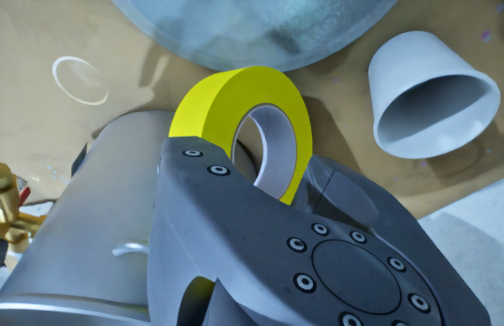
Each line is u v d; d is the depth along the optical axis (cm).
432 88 23.6
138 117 28.9
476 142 29.0
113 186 23.0
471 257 33.0
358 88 25.7
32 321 27.0
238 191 8.9
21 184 42.0
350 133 29.8
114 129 28.8
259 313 6.3
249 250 6.9
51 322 28.9
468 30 21.2
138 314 17.0
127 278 18.6
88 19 23.3
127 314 16.7
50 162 38.4
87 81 27.9
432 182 34.2
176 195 8.7
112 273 18.5
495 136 28.2
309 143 27.0
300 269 6.8
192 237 8.1
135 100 29.2
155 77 26.9
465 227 34.8
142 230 20.8
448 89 22.1
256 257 6.7
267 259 6.8
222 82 18.8
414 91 24.9
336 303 6.2
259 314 6.3
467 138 19.8
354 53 23.4
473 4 19.9
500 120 26.8
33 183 42.7
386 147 21.2
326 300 6.2
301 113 25.5
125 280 18.4
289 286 6.3
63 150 36.2
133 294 18.1
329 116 28.4
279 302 5.9
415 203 37.6
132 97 28.9
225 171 9.8
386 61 20.8
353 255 7.7
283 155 26.3
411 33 21.2
